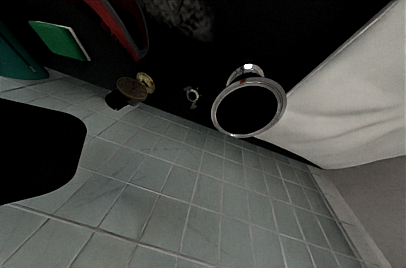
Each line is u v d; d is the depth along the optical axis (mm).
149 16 190
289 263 297
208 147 502
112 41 238
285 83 216
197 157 447
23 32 274
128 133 431
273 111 156
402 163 380
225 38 187
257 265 276
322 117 180
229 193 383
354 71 134
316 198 480
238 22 169
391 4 109
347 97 146
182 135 507
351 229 359
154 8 181
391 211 369
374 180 422
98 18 202
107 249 226
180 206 315
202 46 204
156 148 421
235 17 166
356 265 342
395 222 356
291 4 144
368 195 424
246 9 157
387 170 403
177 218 294
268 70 207
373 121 160
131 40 176
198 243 272
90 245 224
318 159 270
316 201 469
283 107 139
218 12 166
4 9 243
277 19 157
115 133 415
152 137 451
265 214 369
